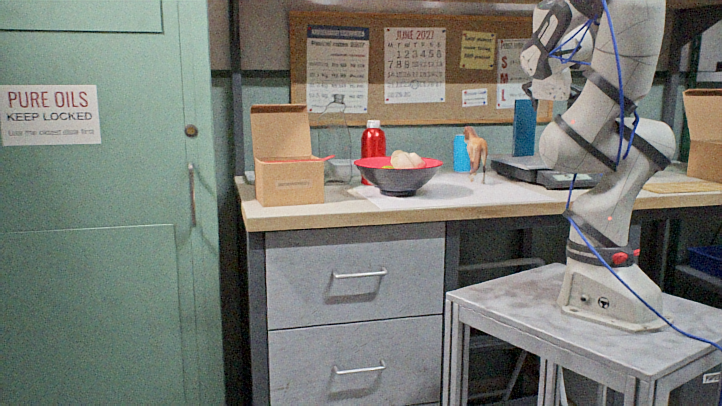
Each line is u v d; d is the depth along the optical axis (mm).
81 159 1386
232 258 2006
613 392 1729
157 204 1446
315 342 1476
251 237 1387
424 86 2034
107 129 1387
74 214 1406
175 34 1381
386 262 1479
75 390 1484
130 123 1396
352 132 2018
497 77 2090
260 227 1360
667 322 1137
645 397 994
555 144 1172
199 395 1565
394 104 2023
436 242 1500
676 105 2294
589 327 1167
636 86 1096
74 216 1407
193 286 1506
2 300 1403
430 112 2058
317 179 1479
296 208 1442
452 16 2005
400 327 1523
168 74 1395
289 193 1464
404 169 1479
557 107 2178
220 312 1535
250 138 1943
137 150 1411
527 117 1895
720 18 2010
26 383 1453
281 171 1448
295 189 1467
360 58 1965
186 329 1523
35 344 1440
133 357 1502
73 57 1341
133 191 1427
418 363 1555
